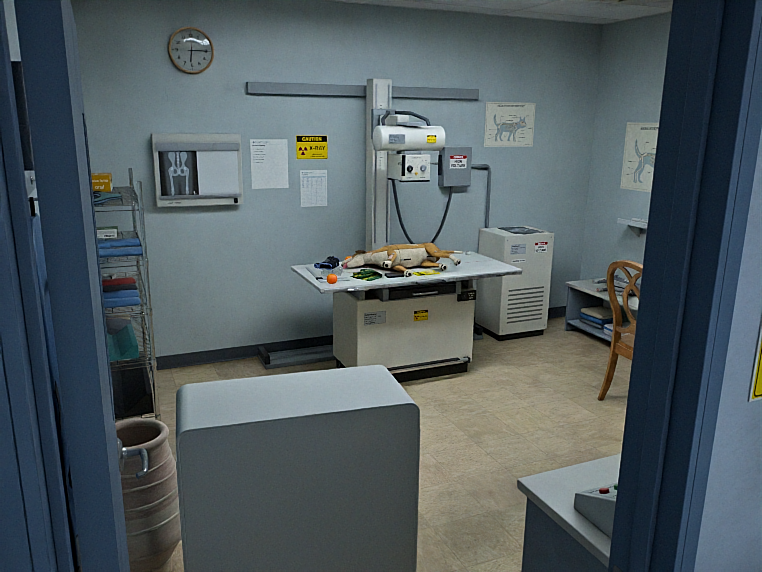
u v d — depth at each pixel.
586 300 5.816
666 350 1.039
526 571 1.928
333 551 2.290
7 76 0.591
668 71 1.003
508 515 3.080
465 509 3.124
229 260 4.834
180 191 4.505
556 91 5.627
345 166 5.023
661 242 1.045
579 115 5.781
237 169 4.628
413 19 4.965
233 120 4.612
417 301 4.483
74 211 0.734
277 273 5.006
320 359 4.991
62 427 1.661
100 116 4.271
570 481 1.900
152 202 4.524
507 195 5.676
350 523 2.282
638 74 5.337
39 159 0.708
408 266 4.546
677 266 1.004
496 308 5.469
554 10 4.990
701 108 0.939
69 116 0.710
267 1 4.516
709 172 0.951
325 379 2.424
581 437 3.850
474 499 3.207
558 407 4.250
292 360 4.927
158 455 2.468
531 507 1.874
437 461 3.560
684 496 1.048
